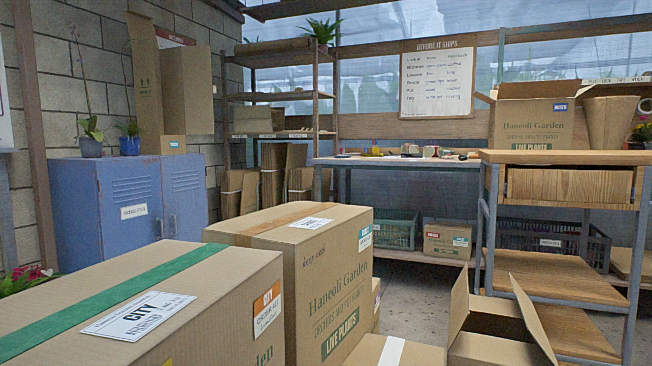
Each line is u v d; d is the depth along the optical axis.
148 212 1.928
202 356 0.407
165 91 2.294
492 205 1.308
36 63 1.810
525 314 0.928
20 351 0.323
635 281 1.186
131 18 2.137
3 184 1.635
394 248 2.496
